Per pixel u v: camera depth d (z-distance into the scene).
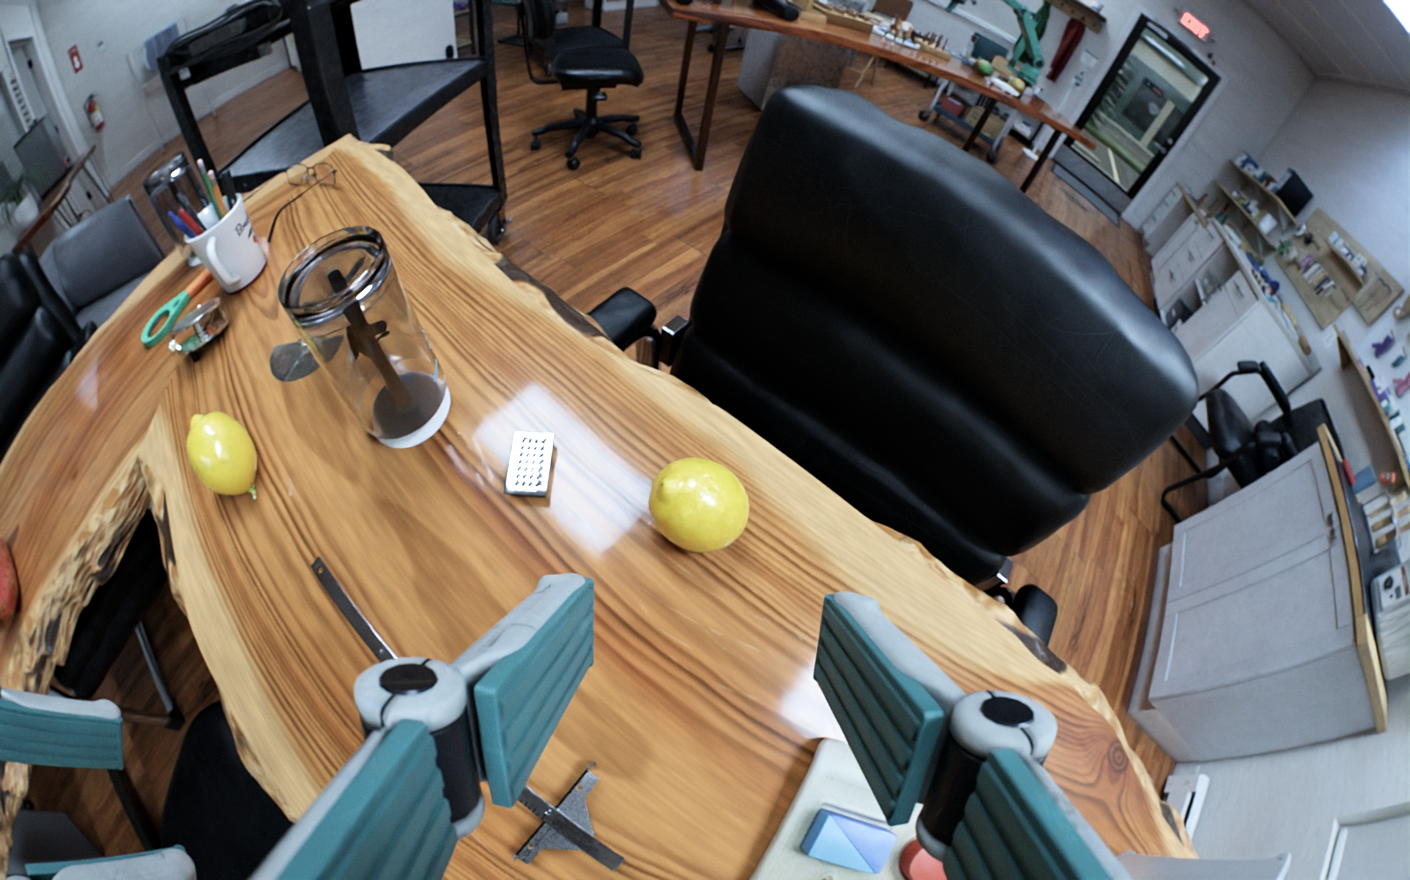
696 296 0.512
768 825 0.254
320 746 0.216
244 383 0.318
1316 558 0.566
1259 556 0.805
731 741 0.278
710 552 0.336
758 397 0.530
